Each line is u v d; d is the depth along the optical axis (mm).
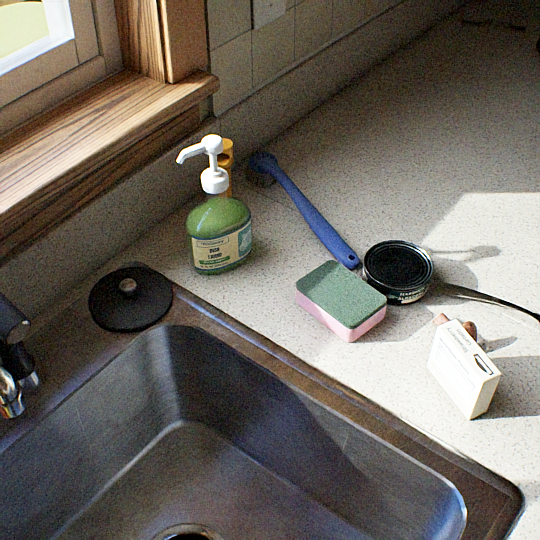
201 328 830
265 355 801
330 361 798
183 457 923
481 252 923
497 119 1149
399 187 1018
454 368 733
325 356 803
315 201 995
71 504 843
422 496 729
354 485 802
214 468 912
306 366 788
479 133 1119
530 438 722
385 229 954
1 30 2393
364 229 954
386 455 729
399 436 725
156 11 797
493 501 670
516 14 1452
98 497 878
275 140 1100
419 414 747
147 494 884
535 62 1297
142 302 845
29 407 749
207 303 855
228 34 911
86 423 804
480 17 1433
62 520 840
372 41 1212
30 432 730
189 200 997
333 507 863
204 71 891
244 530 850
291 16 1005
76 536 840
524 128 1132
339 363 796
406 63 1279
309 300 833
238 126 1007
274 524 856
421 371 787
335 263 862
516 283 883
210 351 841
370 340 819
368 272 853
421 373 785
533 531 647
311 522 857
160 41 826
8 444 715
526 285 880
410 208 985
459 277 890
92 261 883
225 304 859
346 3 1108
